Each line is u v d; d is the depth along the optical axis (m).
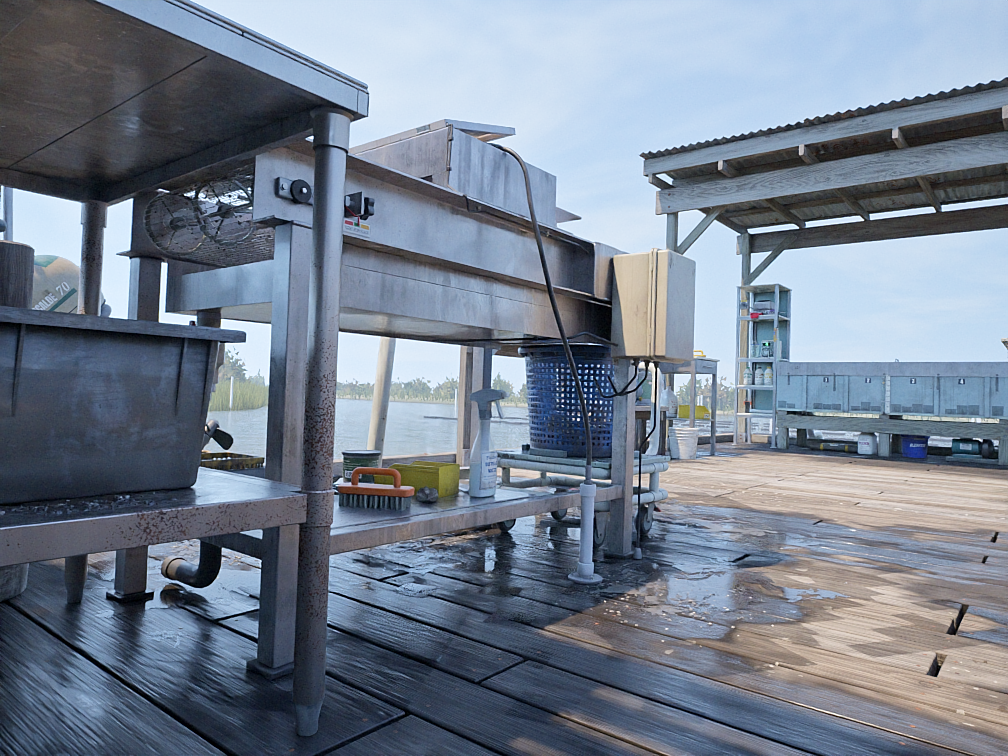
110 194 1.504
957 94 4.964
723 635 1.412
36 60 0.919
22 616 1.381
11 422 0.783
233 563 1.849
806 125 5.594
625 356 1.950
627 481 2.078
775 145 5.746
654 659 1.270
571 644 1.333
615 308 1.975
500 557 2.019
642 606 1.584
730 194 6.210
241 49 0.836
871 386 6.630
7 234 2.793
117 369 0.870
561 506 1.812
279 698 1.060
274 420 1.167
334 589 1.643
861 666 1.267
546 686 1.137
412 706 1.048
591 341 2.031
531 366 2.355
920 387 6.373
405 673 1.170
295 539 1.170
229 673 1.145
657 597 1.661
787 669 1.242
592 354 2.237
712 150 6.091
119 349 0.870
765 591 1.750
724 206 6.372
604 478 2.119
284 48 0.883
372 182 1.388
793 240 7.840
